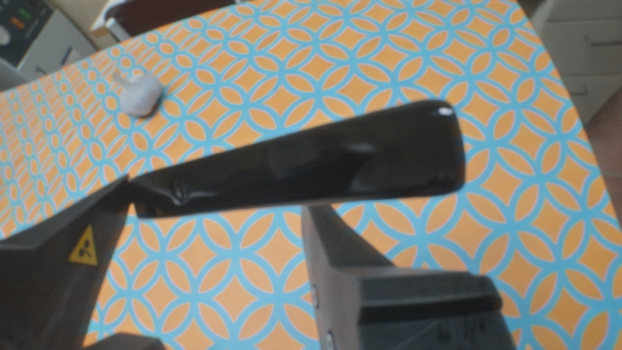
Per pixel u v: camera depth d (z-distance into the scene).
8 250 0.063
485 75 0.324
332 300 0.075
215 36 0.436
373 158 0.057
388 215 0.286
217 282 0.292
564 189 0.258
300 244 0.291
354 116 0.059
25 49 1.062
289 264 0.286
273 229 0.302
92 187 0.373
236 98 0.376
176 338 0.276
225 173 0.083
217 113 0.373
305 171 0.068
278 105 0.359
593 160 0.261
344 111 0.339
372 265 0.076
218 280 0.292
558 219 0.249
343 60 0.368
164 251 0.315
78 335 0.087
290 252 0.290
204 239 0.312
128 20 0.595
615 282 0.215
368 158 0.057
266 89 0.372
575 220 0.245
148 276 0.307
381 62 0.356
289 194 0.073
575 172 0.261
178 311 0.287
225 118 0.367
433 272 0.056
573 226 0.243
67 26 1.242
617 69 0.717
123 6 0.553
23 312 0.067
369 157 0.057
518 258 0.246
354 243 0.085
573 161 0.266
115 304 0.301
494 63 0.328
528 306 0.228
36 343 0.071
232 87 0.385
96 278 0.100
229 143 0.352
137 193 0.104
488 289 0.052
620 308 0.207
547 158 0.274
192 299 0.289
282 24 0.416
